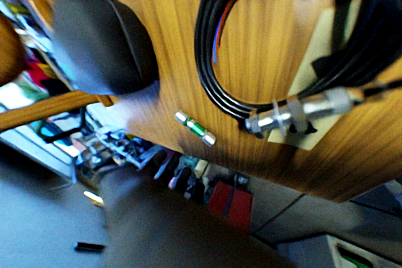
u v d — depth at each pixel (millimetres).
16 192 1793
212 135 104
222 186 1258
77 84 119
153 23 70
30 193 2023
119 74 66
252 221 2409
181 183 89
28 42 3589
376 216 752
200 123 111
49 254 1438
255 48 51
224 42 56
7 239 1203
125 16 58
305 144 65
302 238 1617
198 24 51
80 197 3489
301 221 1369
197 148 144
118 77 67
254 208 1908
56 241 1676
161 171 86
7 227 1297
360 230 918
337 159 60
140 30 68
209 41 54
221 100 73
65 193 2995
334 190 72
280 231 1940
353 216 873
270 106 59
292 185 93
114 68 63
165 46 77
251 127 54
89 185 4956
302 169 78
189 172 97
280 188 1201
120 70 65
